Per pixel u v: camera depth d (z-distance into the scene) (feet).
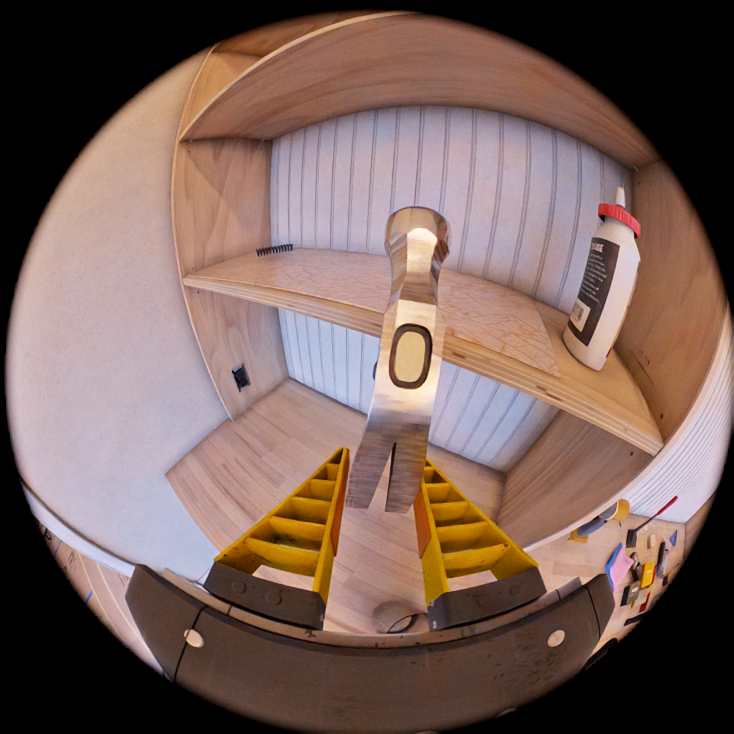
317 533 0.221
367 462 0.273
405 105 0.678
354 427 2.374
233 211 1.362
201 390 1.885
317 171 1.277
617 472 0.466
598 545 0.974
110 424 0.951
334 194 1.348
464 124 0.653
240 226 1.506
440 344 0.236
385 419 0.248
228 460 1.888
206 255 1.364
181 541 1.746
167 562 1.428
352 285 0.841
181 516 1.784
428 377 0.238
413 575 1.232
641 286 0.452
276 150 1.239
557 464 1.055
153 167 0.514
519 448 1.718
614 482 0.459
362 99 0.628
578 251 0.779
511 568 0.164
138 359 1.166
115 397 0.993
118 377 1.003
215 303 1.646
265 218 1.683
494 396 1.611
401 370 0.241
